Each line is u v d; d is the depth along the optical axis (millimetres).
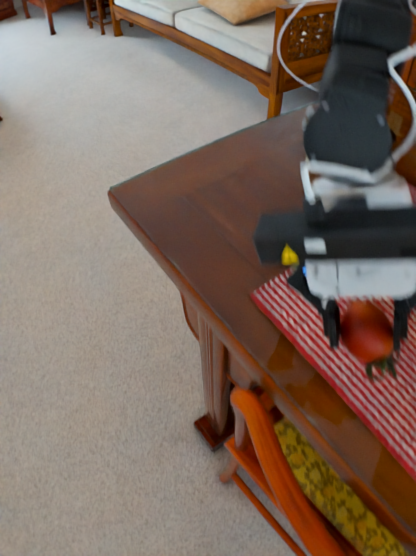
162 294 1560
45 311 1511
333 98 236
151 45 3024
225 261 601
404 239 234
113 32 3271
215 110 2357
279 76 1951
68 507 1088
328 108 240
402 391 467
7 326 1468
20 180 1989
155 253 630
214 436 1162
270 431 461
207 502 1113
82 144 2163
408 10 272
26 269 1634
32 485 1121
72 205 1862
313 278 363
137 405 1297
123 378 1353
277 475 427
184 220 651
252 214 661
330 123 244
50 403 1291
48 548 1005
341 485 720
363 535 659
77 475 1151
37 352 1405
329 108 240
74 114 2369
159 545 1032
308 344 508
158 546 1030
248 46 2005
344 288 354
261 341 523
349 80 229
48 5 3096
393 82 980
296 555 1010
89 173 2004
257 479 772
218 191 694
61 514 1073
